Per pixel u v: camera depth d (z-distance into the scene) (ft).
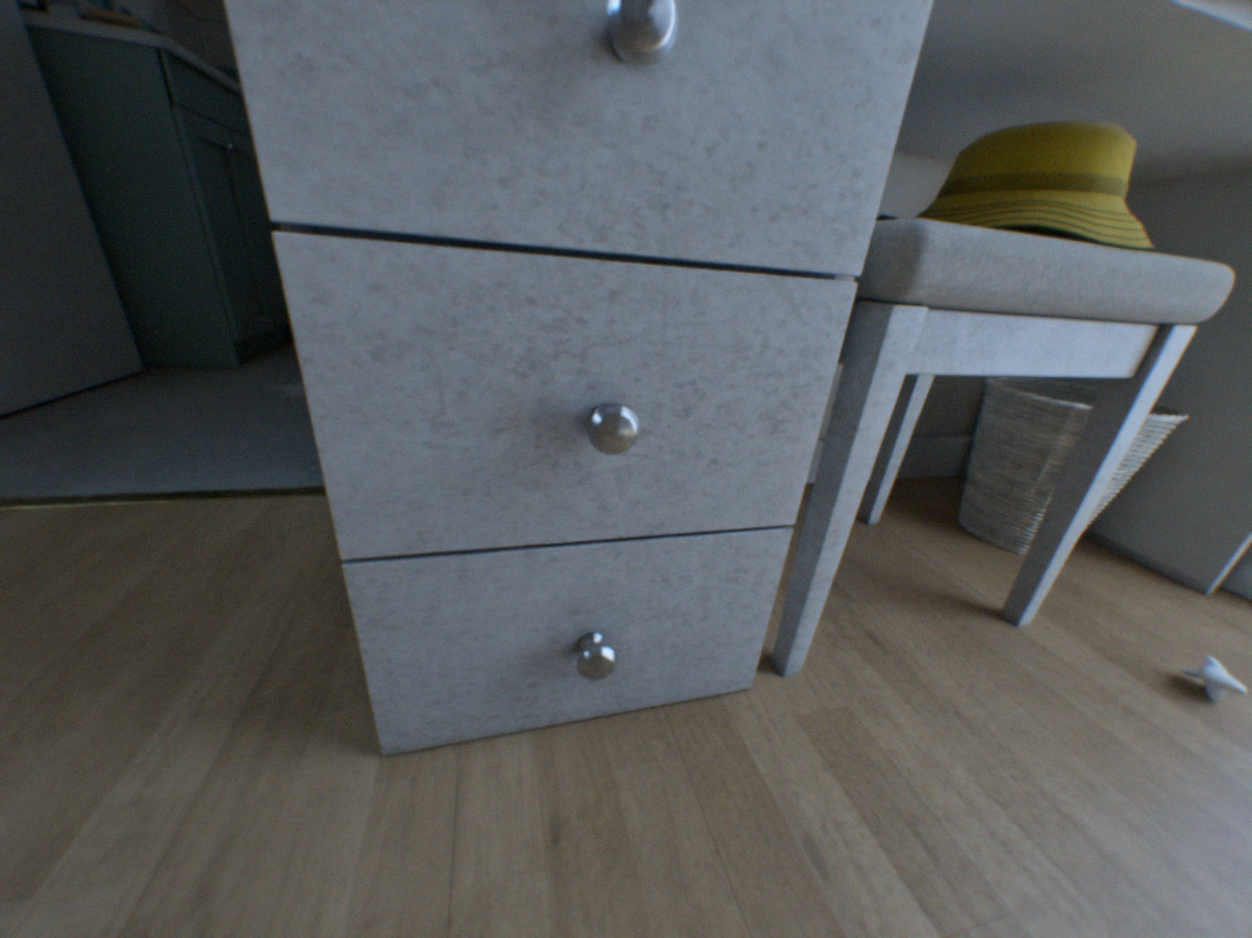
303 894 1.020
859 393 1.272
